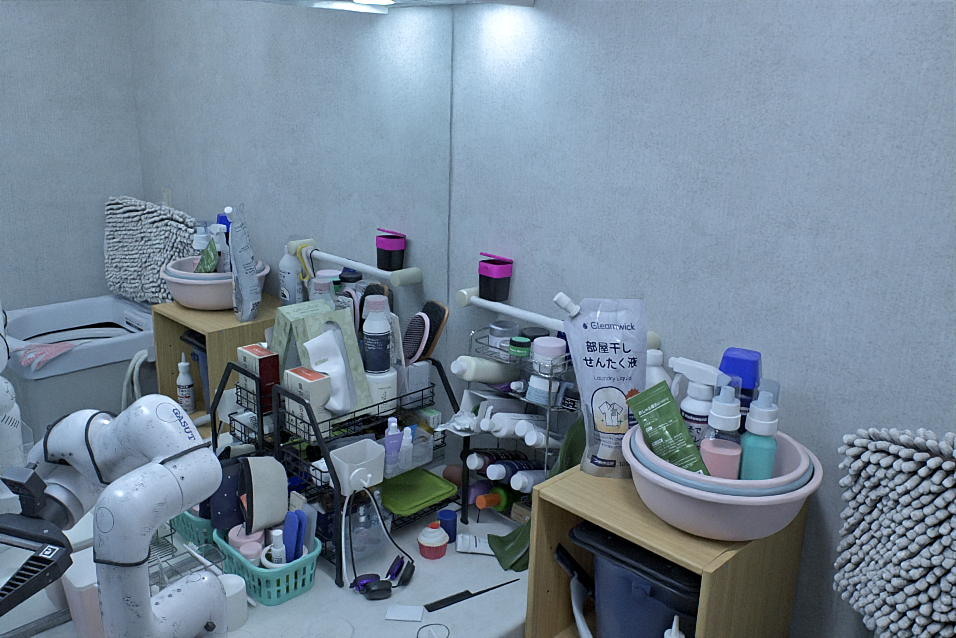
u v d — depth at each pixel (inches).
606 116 64.00
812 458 53.75
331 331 68.59
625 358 57.00
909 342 51.26
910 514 45.78
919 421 51.71
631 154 63.02
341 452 64.99
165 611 43.79
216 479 44.33
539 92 68.26
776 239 56.08
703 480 49.35
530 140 69.89
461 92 74.62
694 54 57.86
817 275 54.55
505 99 71.04
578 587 62.46
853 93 50.91
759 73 54.83
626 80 62.14
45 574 43.33
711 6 56.35
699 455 52.49
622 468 59.10
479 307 78.15
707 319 60.97
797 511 51.18
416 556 69.77
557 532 60.26
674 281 62.38
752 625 55.06
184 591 45.24
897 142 49.66
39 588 43.31
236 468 66.73
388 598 64.14
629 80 61.96
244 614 60.63
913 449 46.40
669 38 59.00
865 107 50.57
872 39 49.61
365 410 69.63
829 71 51.67
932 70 47.68
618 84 62.71
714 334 60.79
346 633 60.05
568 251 69.17
